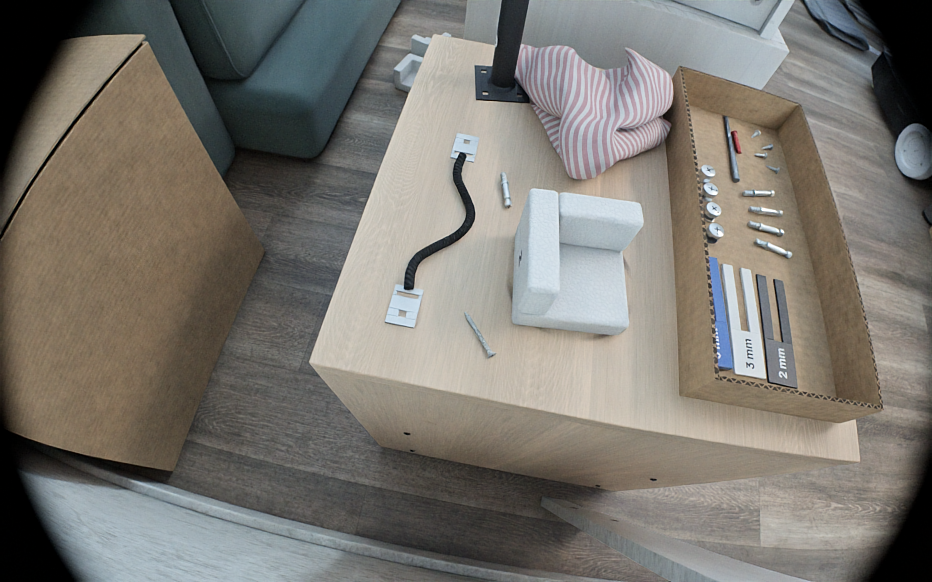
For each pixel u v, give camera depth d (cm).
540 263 27.4
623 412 29.8
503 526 70.1
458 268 33.6
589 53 51.6
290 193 95.6
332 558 50.9
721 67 49.2
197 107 77.9
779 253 36.9
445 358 30.3
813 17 172.3
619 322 30.4
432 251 33.4
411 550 63.3
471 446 52.3
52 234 38.3
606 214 29.7
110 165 44.5
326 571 42.7
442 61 44.7
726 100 43.7
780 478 77.6
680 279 34.2
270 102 84.3
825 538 72.7
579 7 46.7
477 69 44.3
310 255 89.1
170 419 65.4
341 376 30.9
